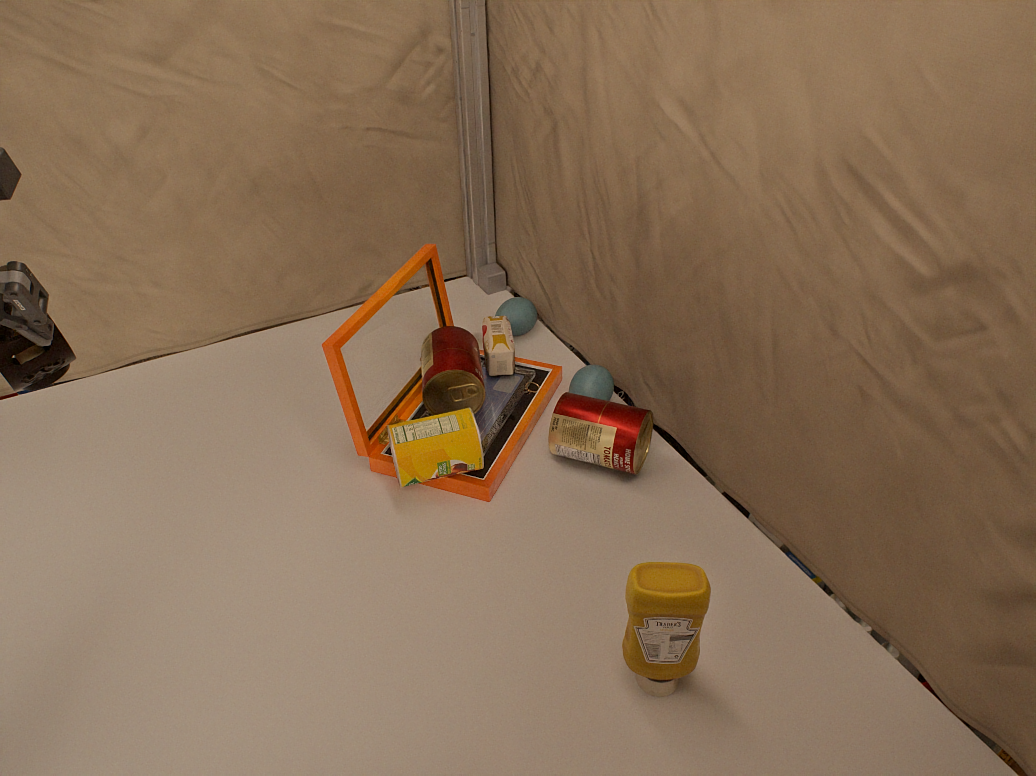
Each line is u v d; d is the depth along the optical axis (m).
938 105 0.614
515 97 1.203
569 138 1.105
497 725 0.775
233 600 0.900
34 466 1.084
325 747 0.762
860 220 0.711
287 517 0.999
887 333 0.719
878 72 0.654
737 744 0.756
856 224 0.716
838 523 0.851
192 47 1.090
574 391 1.118
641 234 1.017
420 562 0.937
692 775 0.734
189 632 0.868
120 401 1.193
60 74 1.039
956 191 0.622
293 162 1.224
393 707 0.793
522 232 1.320
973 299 0.640
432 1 1.201
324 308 1.372
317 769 0.746
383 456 1.047
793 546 0.932
